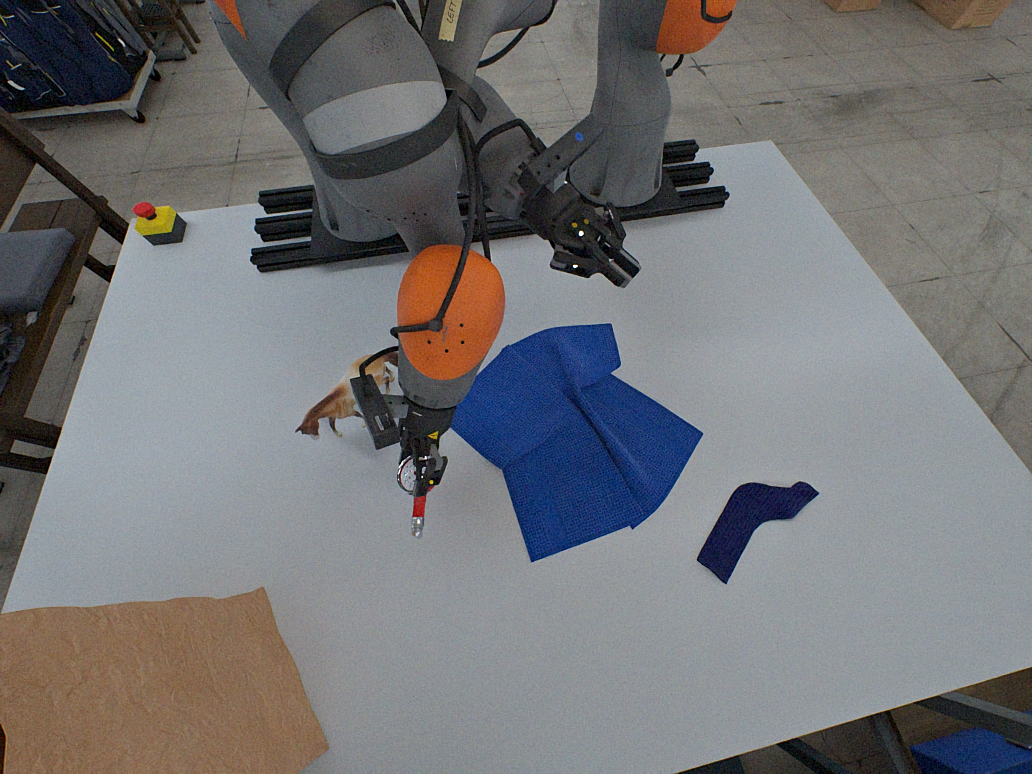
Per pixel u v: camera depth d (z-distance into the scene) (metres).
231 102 2.565
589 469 0.689
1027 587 0.621
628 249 0.930
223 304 0.841
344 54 0.283
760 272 0.904
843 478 0.694
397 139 0.315
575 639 0.581
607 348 0.804
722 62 2.883
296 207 0.960
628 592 0.609
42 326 1.250
